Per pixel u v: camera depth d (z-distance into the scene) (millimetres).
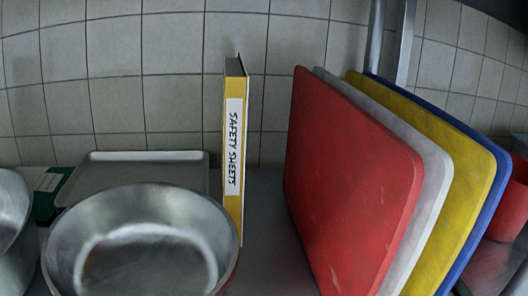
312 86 466
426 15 711
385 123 324
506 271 457
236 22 661
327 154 410
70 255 359
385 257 256
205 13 639
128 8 598
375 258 274
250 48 694
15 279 274
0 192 427
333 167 389
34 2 523
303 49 714
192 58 681
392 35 727
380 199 271
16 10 515
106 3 580
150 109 717
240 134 427
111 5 585
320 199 437
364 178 305
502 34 765
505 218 519
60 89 644
